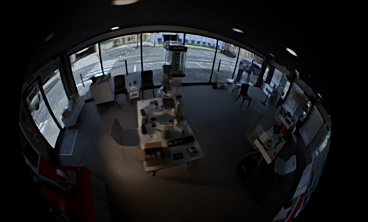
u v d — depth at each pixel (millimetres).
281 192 1084
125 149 2137
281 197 964
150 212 1238
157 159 1212
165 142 1500
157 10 870
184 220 1158
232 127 2828
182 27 2677
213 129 2740
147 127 1678
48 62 812
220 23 1232
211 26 1787
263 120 3179
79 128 2348
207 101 3689
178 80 3312
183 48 2557
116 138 1646
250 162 1794
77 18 236
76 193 568
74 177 694
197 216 1212
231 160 2067
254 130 2085
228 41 3343
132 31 2332
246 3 231
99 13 428
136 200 1374
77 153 1763
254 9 254
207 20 1258
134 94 3421
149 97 3643
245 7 304
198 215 1226
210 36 3134
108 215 817
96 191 931
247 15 442
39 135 743
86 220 349
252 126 1940
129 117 2872
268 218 685
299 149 1942
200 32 2925
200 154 1384
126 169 1804
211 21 1265
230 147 2329
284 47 597
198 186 1669
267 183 1462
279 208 725
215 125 2852
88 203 589
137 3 514
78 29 528
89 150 1927
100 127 2499
